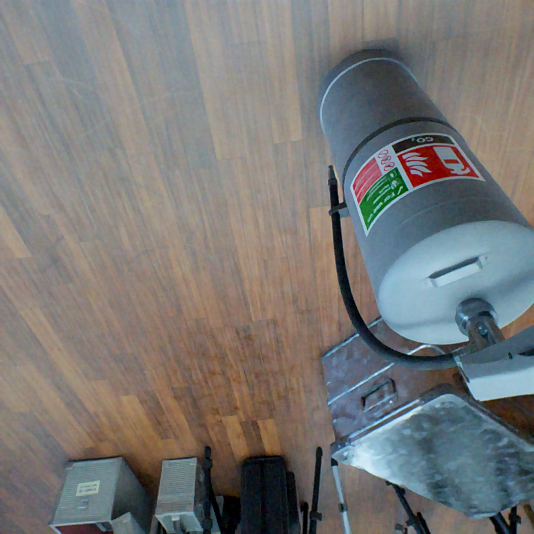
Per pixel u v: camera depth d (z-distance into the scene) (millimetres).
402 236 535
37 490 2148
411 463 1380
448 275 499
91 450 1929
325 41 920
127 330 1452
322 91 956
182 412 1771
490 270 504
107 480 1895
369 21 899
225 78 958
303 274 1328
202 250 1254
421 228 520
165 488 1911
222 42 913
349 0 874
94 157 1062
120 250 1242
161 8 869
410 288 527
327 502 2378
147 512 2189
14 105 976
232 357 1563
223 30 899
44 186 1106
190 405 1742
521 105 1024
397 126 685
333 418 1398
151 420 1798
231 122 1021
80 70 936
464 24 910
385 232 566
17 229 1184
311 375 1650
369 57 901
